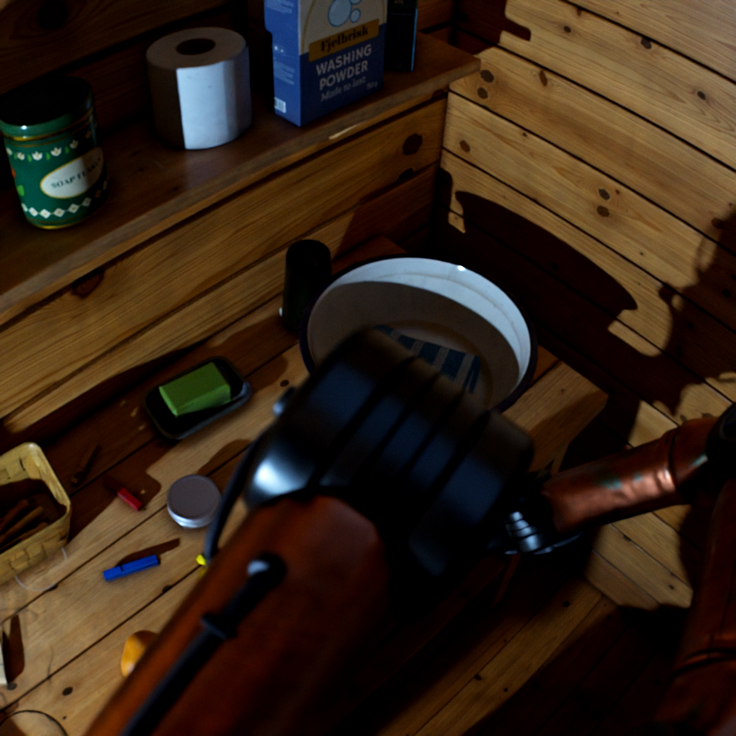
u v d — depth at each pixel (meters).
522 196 1.250
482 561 1.460
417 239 1.454
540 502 0.743
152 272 1.001
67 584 0.884
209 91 0.741
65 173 0.657
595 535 1.577
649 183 1.039
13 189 0.744
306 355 1.003
